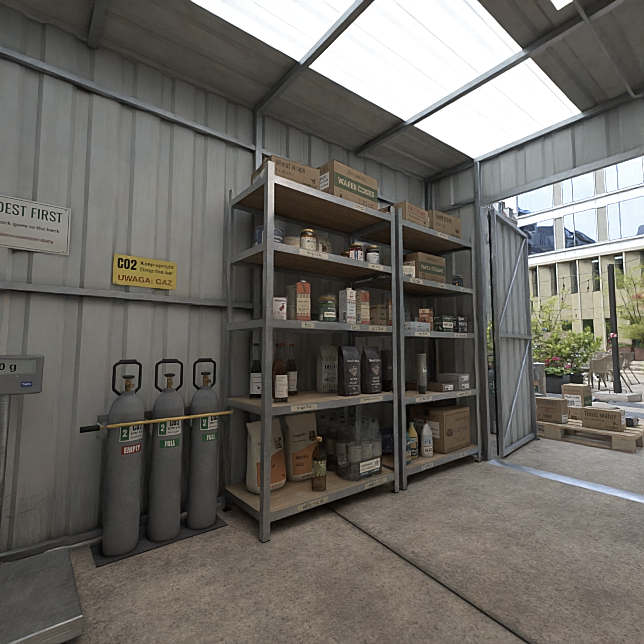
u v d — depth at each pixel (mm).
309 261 2160
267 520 1676
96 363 1726
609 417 3329
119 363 1648
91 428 1484
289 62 1997
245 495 1893
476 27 1812
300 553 1576
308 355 2514
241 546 1632
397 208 2572
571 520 1895
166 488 1679
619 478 2516
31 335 1584
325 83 2166
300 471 2081
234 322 2016
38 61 1638
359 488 2047
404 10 1702
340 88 2189
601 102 2432
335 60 1993
